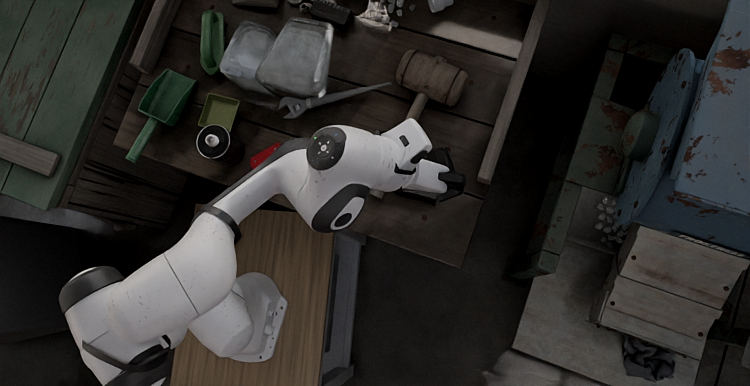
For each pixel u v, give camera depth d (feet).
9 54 5.650
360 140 3.145
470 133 4.810
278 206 7.538
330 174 3.101
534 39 4.631
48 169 5.309
